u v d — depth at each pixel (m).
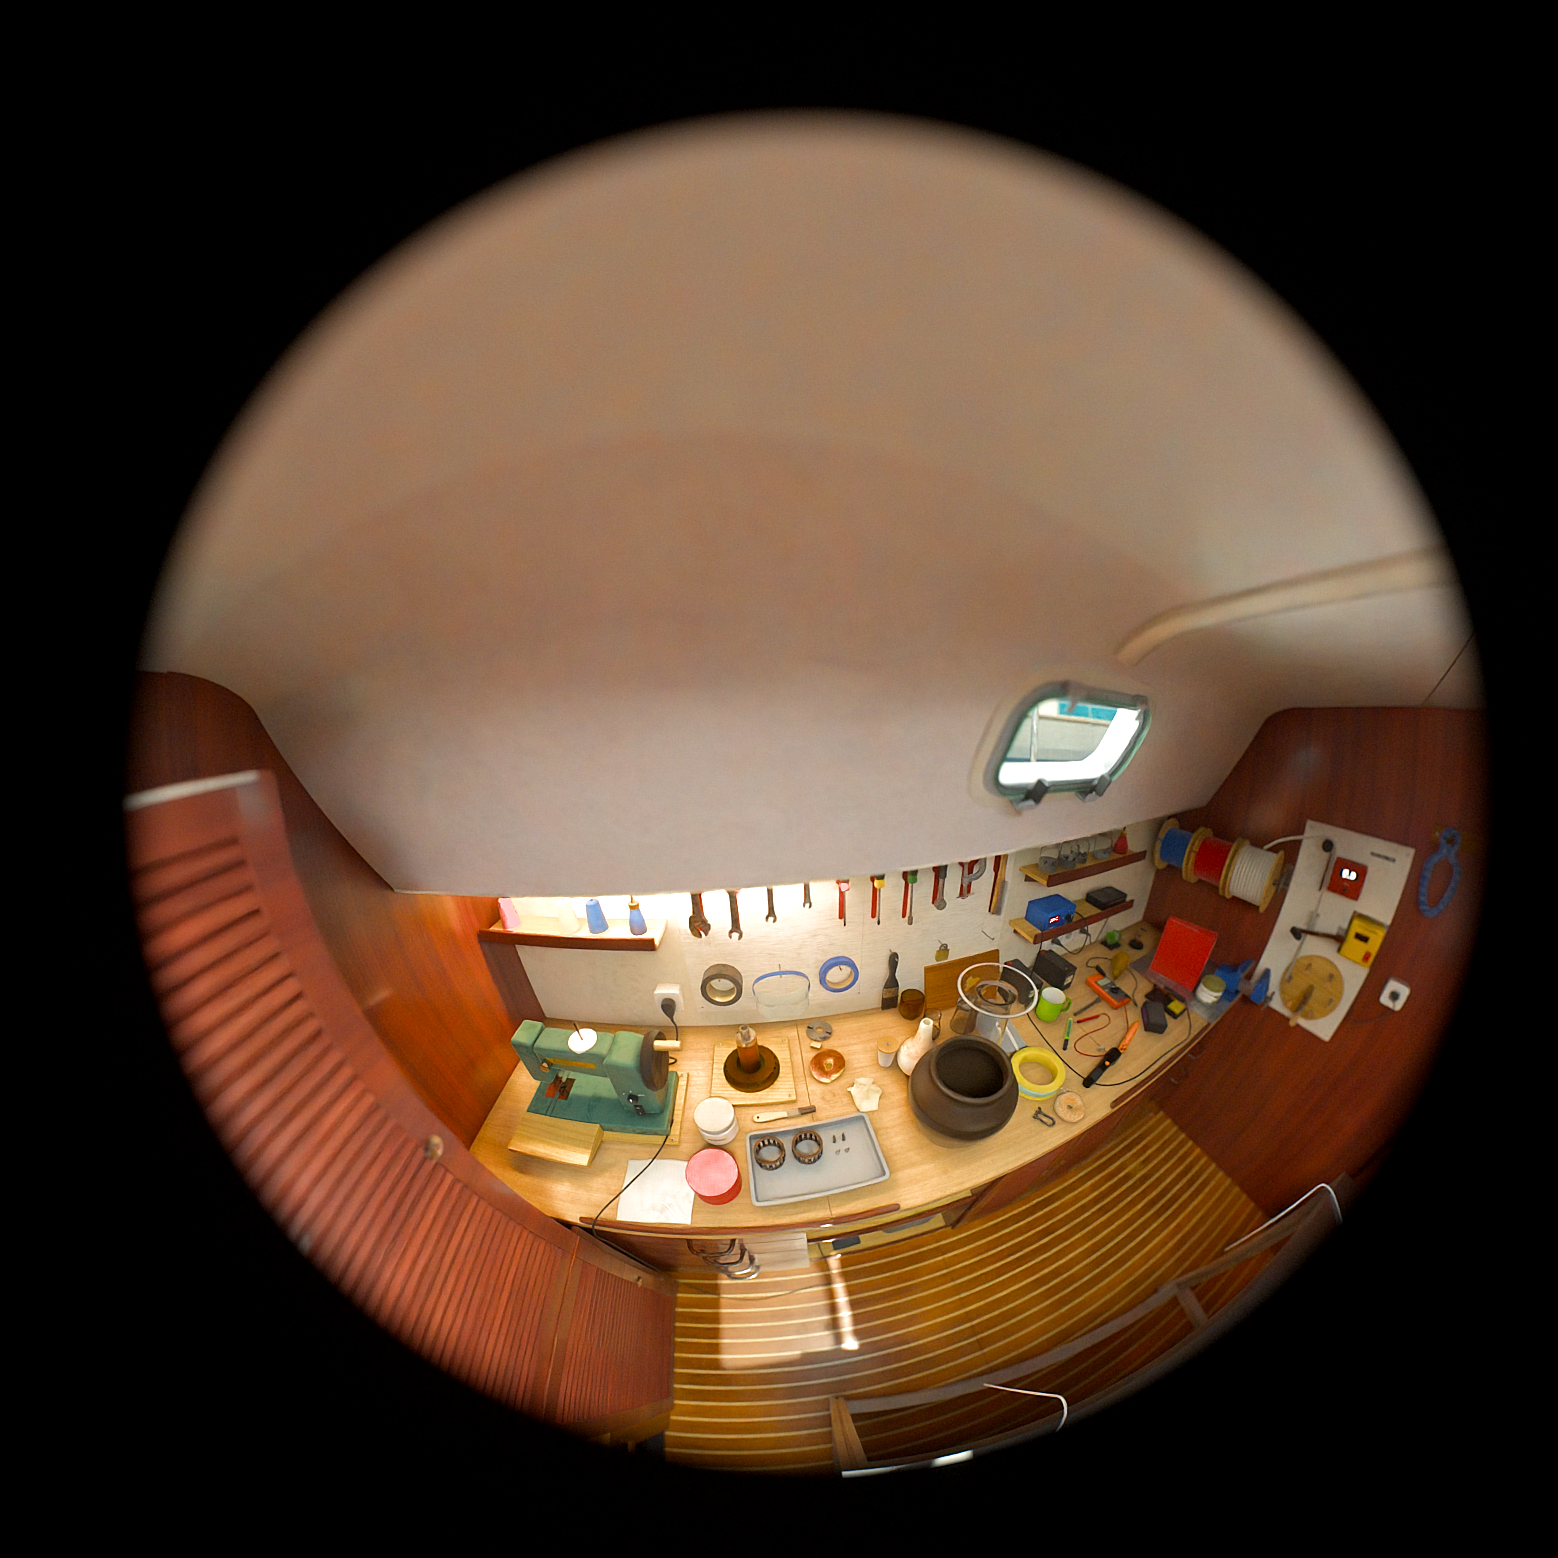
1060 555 0.227
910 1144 0.536
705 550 0.228
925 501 0.190
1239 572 0.147
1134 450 0.094
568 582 0.223
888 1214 0.385
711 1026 0.926
